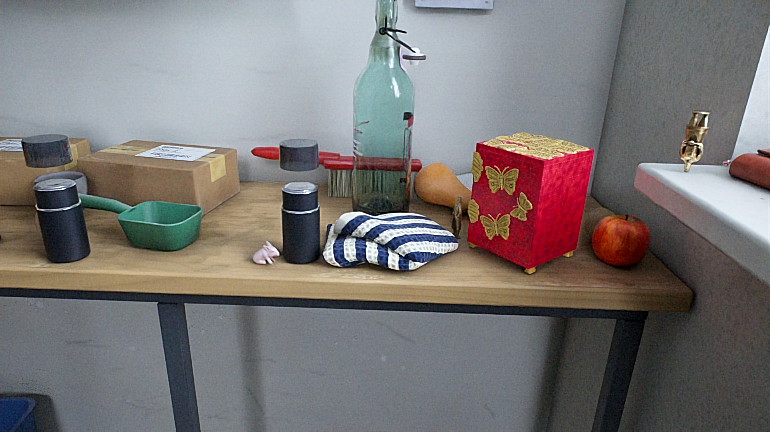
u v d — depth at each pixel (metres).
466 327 1.040
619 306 0.605
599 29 0.831
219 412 1.130
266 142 0.908
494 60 0.851
